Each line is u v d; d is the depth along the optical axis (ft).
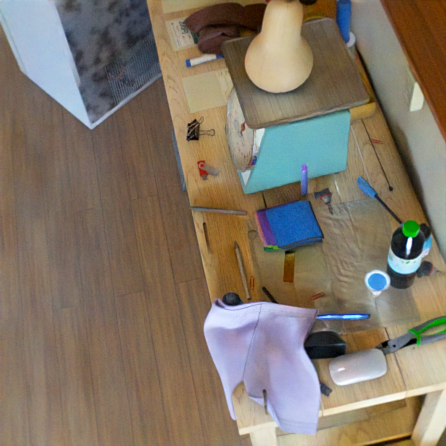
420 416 6.242
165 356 7.928
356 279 5.433
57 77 9.265
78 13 8.314
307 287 5.429
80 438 7.530
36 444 7.530
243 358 5.125
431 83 3.700
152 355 7.945
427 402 5.929
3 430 7.632
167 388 7.740
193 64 6.633
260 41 5.032
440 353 5.094
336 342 4.964
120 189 9.118
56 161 9.420
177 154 8.850
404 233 4.883
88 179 9.234
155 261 8.549
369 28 6.226
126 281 8.440
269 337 5.201
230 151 5.977
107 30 8.784
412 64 3.786
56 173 9.320
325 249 5.583
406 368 5.056
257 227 5.729
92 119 9.481
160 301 8.276
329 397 4.990
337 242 5.607
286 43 4.932
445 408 5.767
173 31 6.911
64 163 9.394
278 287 5.447
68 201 9.082
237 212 5.787
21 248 8.776
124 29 8.977
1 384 7.898
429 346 5.126
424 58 3.790
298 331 5.186
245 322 5.284
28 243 8.806
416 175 5.805
